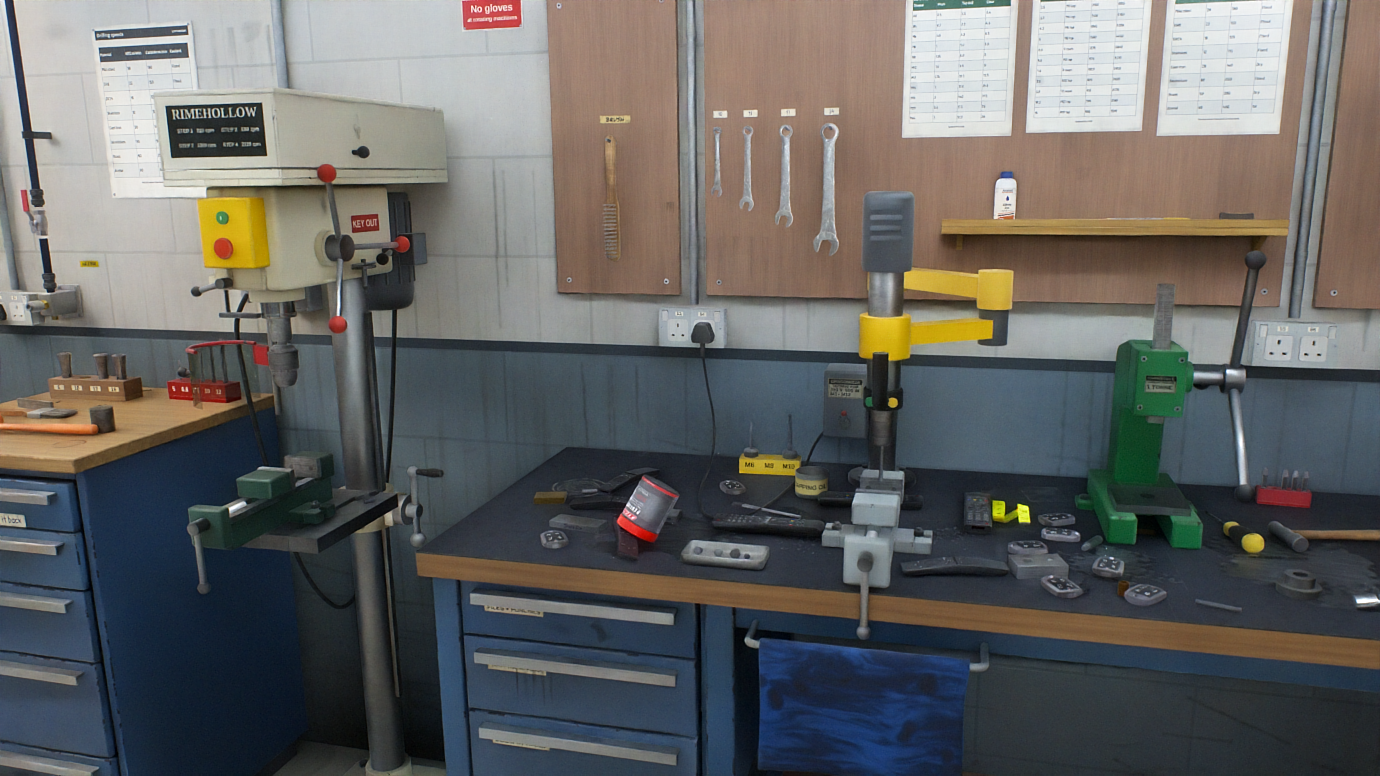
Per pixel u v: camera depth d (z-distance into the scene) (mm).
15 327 2736
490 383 2406
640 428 2332
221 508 1756
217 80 2421
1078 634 1464
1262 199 1888
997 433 2128
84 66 2508
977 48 1956
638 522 1716
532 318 2343
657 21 2103
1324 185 1879
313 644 2704
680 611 1645
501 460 2442
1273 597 1498
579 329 2319
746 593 1584
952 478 2102
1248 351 1967
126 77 2479
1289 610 1453
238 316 1910
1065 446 2098
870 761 1535
